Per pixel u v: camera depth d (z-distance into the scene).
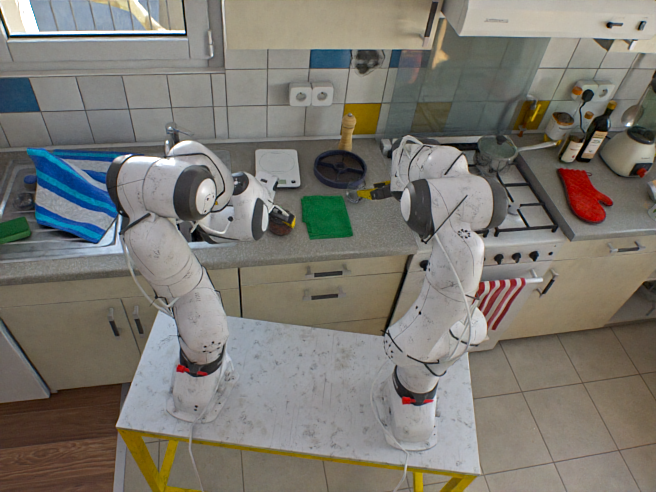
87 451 2.006
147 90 1.760
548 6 1.284
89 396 2.159
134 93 1.760
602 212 1.855
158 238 0.929
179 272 0.997
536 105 2.079
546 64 1.966
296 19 1.336
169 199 0.907
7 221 1.569
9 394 1.971
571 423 2.268
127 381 2.103
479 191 0.994
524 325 2.347
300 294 1.847
